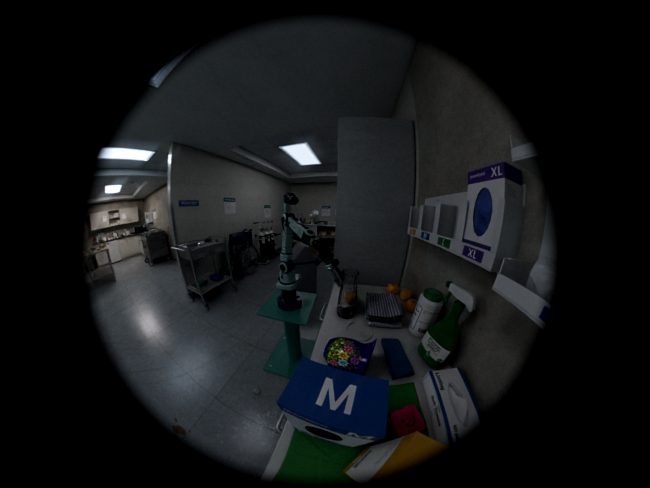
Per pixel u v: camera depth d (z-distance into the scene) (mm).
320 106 980
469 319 252
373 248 863
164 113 531
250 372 862
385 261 864
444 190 424
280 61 451
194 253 1346
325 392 114
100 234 1565
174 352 789
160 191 2650
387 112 947
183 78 312
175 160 1163
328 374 137
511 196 123
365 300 652
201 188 1694
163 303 1375
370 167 739
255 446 328
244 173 2558
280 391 749
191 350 890
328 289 2304
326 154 2500
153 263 2535
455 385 168
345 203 835
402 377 265
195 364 772
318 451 114
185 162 1316
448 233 387
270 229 3894
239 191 2530
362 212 824
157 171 1818
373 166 733
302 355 1088
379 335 433
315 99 881
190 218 1606
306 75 601
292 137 1814
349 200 824
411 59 318
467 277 296
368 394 109
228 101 743
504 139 113
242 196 2641
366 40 272
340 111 1042
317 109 1026
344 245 906
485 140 173
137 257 2906
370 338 422
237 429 405
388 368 295
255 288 2204
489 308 193
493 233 167
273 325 1450
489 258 172
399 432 123
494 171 142
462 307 234
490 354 143
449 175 378
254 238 3230
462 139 263
